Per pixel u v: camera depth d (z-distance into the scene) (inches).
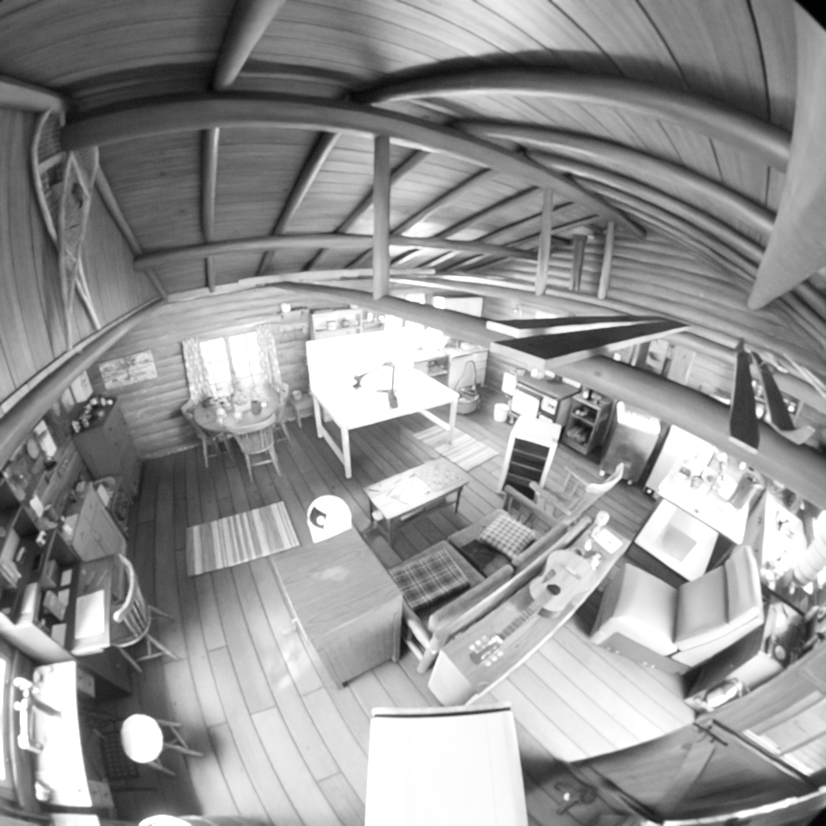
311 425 194.26
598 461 160.53
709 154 15.95
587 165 52.53
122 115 21.17
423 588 80.60
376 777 25.11
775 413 16.29
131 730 33.30
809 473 11.32
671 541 88.85
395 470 156.00
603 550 70.00
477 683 44.65
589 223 116.08
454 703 55.61
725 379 102.27
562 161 56.68
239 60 16.74
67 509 70.67
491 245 146.97
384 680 69.59
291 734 53.36
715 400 19.31
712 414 18.94
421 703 63.48
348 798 39.30
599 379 27.98
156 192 52.17
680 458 103.66
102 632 45.04
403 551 112.19
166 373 143.42
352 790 41.33
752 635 38.86
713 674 43.94
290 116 35.61
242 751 46.27
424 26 14.01
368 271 137.25
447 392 165.31
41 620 38.80
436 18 12.31
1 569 31.41
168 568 94.91
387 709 34.43
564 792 35.48
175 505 125.23
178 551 102.83
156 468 148.10
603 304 113.39
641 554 101.54
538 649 75.13
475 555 90.84
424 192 90.21
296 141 52.27
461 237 143.61
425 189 88.02
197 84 26.75
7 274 15.13
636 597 67.37
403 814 19.94
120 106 20.11
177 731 45.90
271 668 69.73
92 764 22.39
